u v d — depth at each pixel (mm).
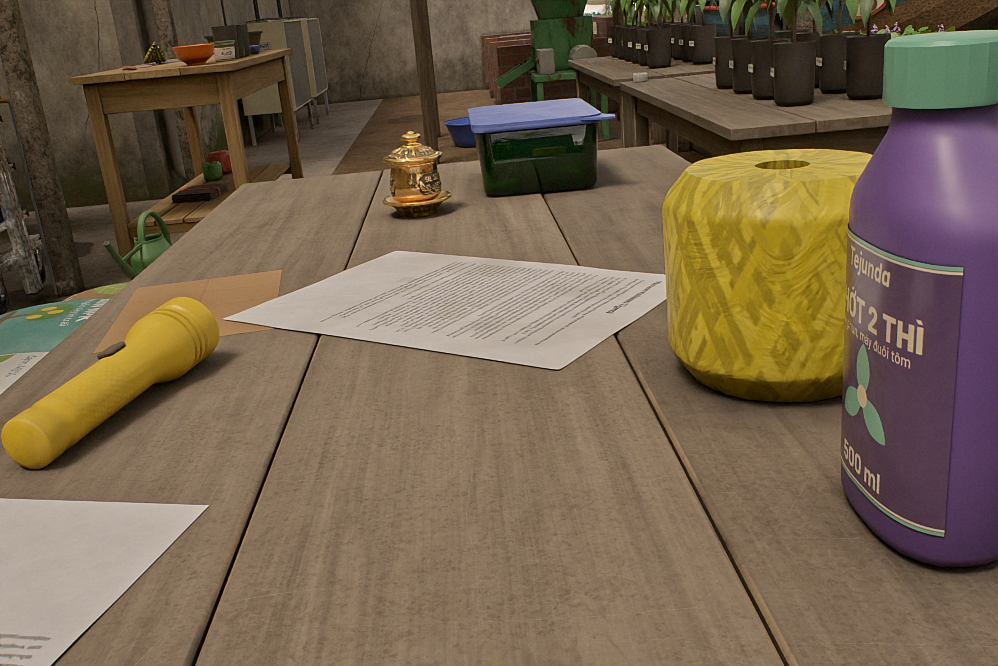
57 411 511
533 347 614
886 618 330
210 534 425
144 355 578
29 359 2142
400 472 464
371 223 1026
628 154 1321
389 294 759
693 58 4276
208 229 1077
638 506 414
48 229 3681
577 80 5333
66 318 2471
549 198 1077
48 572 405
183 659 342
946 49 312
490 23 11070
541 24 6523
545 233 913
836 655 315
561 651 327
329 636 346
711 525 398
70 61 5514
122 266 3472
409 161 1006
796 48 2538
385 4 10948
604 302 692
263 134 8716
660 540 387
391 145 7211
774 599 346
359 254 897
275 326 705
